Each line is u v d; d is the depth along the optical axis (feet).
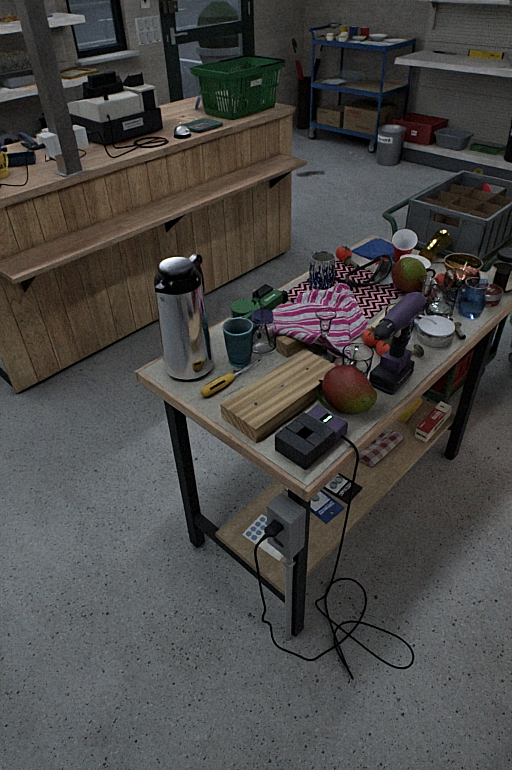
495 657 5.279
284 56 18.507
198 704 5.044
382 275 5.846
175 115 9.883
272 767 4.645
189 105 10.429
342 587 5.893
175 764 4.685
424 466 7.171
